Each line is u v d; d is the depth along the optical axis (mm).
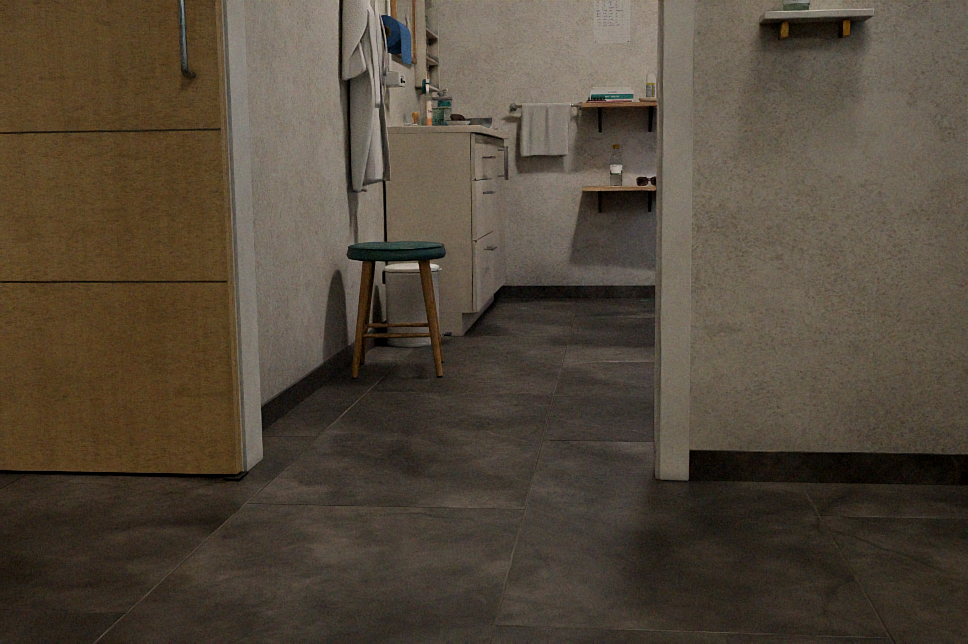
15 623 1789
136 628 1763
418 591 1901
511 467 2676
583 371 3909
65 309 2597
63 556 2098
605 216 5982
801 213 2445
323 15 3743
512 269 6076
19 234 2584
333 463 2733
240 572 2002
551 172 5981
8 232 2586
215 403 2589
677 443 2532
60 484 2581
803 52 2398
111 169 2538
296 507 2382
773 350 2493
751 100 2424
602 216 5983
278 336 3250
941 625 1736
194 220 2534
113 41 2497
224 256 2538
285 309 3318
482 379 3786
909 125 2395
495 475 2608
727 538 2150
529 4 5872
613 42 5848
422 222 4711
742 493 2442
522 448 2854
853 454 2496
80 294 2588
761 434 2522
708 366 2514
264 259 3118
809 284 2465
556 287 6053
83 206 2558
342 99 4007
